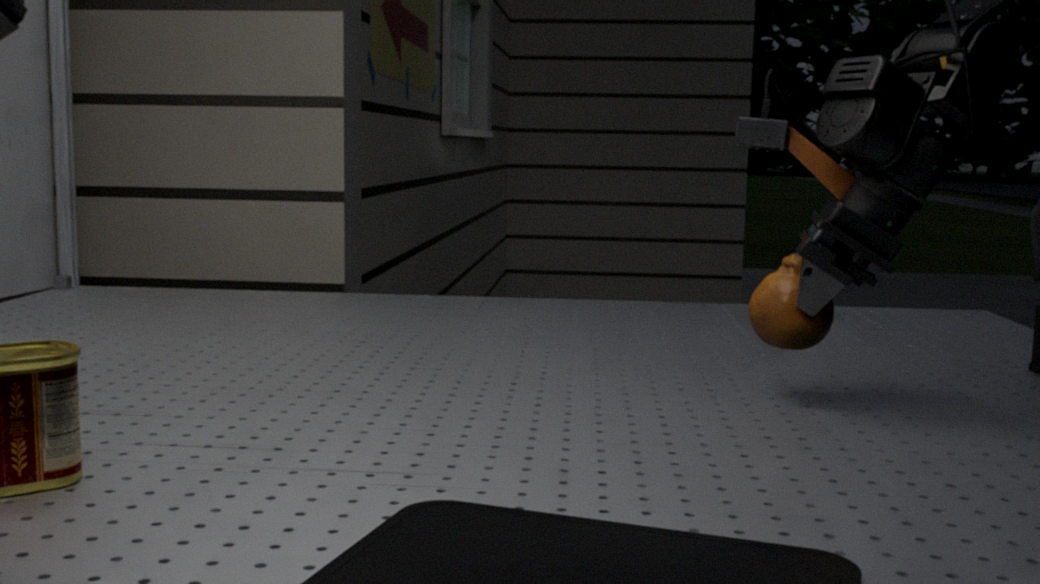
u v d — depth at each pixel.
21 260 1.444
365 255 1.865
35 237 1.472
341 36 1.666
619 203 4.462
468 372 0.996
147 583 0.511
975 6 0.858
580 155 4.449
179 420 0.808
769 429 0.812
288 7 1.667
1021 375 1.027
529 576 0.519
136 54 1.699
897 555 0.563
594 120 4.424
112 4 1.692
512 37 4.408
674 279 4.485
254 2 1.671
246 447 0.742
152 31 1.692
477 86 3.536
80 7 1.697
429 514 0.603
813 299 0.849
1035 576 0.538
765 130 0.874
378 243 1.969
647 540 0.569
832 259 0.823
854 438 0.791
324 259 1.717
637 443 0.767
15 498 0.627
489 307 1.396
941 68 0.845
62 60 1.468
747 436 0.791
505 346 1.128
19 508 0.610
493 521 0.593
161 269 1.744
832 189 0.872
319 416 0.827
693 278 4.477
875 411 0.874
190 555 0.546
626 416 0.844
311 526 0.590
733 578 0.521
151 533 0.575
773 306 0.874
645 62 4.373
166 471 0.683
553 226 4.500
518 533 0.576
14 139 1.417
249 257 1.728
